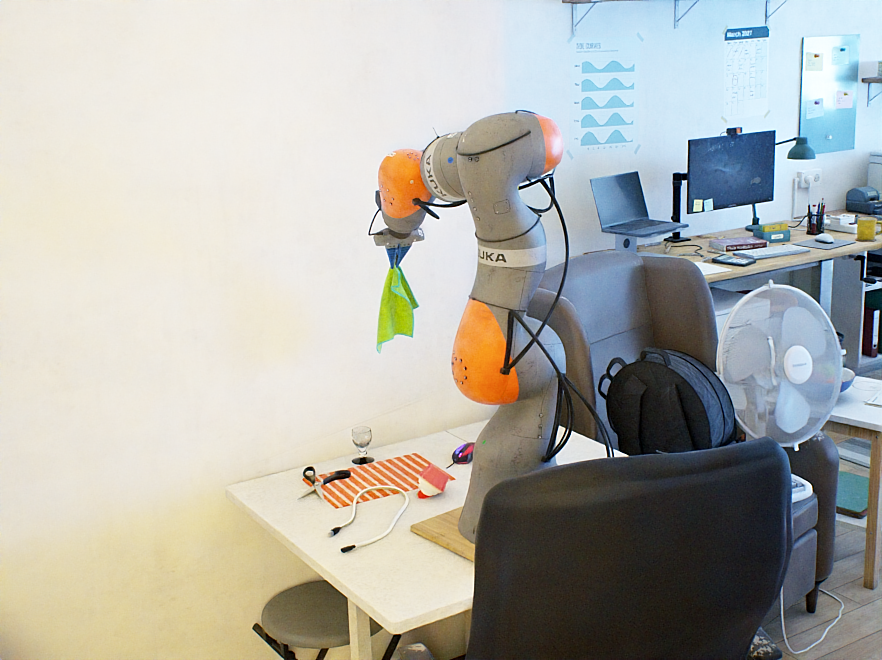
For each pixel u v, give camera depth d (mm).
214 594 2864
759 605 1888
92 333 2582
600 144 5271
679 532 1769
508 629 1768
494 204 2222
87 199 2522
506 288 2273
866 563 3718
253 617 2934
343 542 2459
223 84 2637
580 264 3503
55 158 2471
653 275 3689
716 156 5229
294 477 2820
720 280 5313
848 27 5993
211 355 2743
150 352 2662
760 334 3195
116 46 2495
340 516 2588
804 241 5363
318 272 2852
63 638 2678
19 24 2384
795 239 5437
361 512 2605
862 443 4944
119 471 2675
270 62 2686
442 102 2950
